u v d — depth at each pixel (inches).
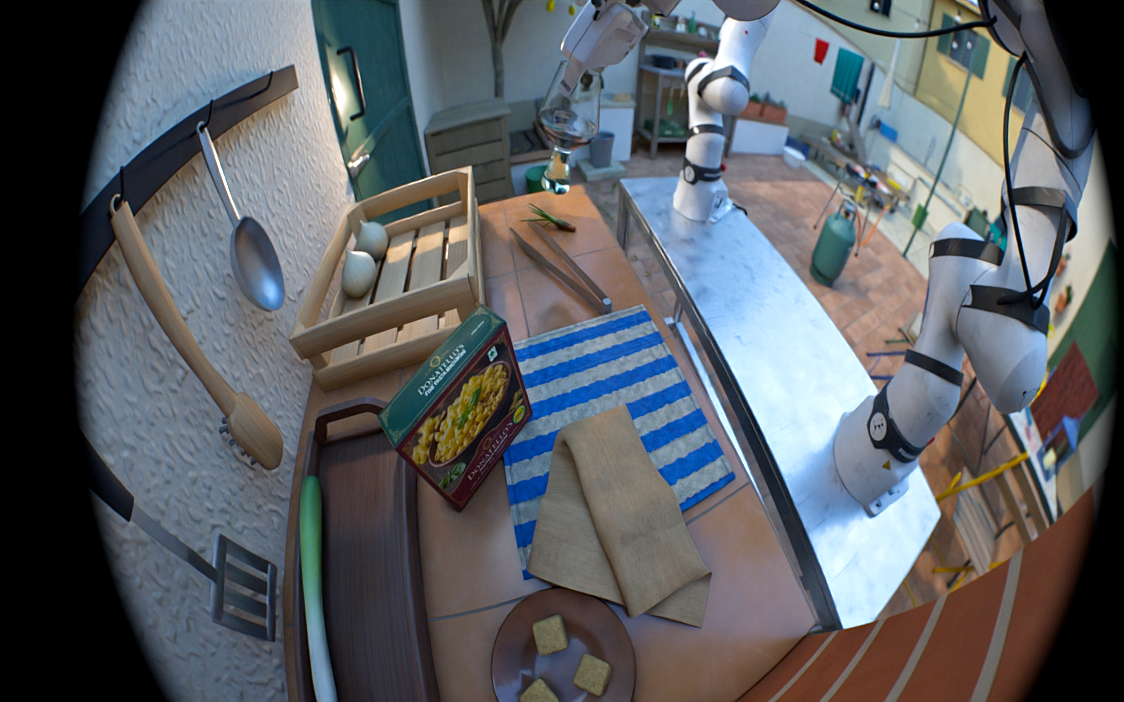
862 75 154.65
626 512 10.24
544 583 9.70
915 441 10.78
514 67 103.23
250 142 8.52
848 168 81.82
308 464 9.93
